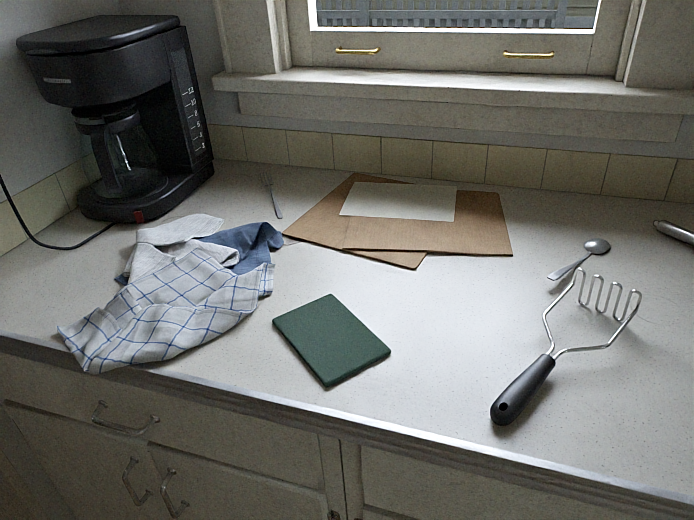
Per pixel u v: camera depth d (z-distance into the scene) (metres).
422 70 1.005
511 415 0.553
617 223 0.895
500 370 0.631
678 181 0.922
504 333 0.684
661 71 0.825
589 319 0.698
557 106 0.866
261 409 0.624
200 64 1.106
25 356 0.744
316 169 1.146
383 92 0.949
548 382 0.611
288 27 1.041
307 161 1.148
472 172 1.037
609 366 0.627
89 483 0.998
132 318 0.731
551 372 0.624
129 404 0.771
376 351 0.657
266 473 0.754
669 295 0.730
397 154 1.068
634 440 0.541
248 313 0.724
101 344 0.687
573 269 0.792
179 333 0.687
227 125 1.167
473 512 0.641
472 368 0.636
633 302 0.722
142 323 0.713
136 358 0.660
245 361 0.666
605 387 0.601
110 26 0.886
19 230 0.935
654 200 0.954
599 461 0.523
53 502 1.109
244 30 1.011
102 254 0.899
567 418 0.568
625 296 0.733
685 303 0.715
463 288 0.768
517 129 0.950
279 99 1.072
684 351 0.641
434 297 0.754
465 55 0.963
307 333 0.692
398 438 0.569
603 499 0.517
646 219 0.901
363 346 0.666
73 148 1.030
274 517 0.824
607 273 0.780
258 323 0.726
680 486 0.497
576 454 0.531
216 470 0.799
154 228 0.916
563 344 0.662
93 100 0.844
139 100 1.002
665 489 0.495
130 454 0.867
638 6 0.814
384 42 0.997
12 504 1.072
